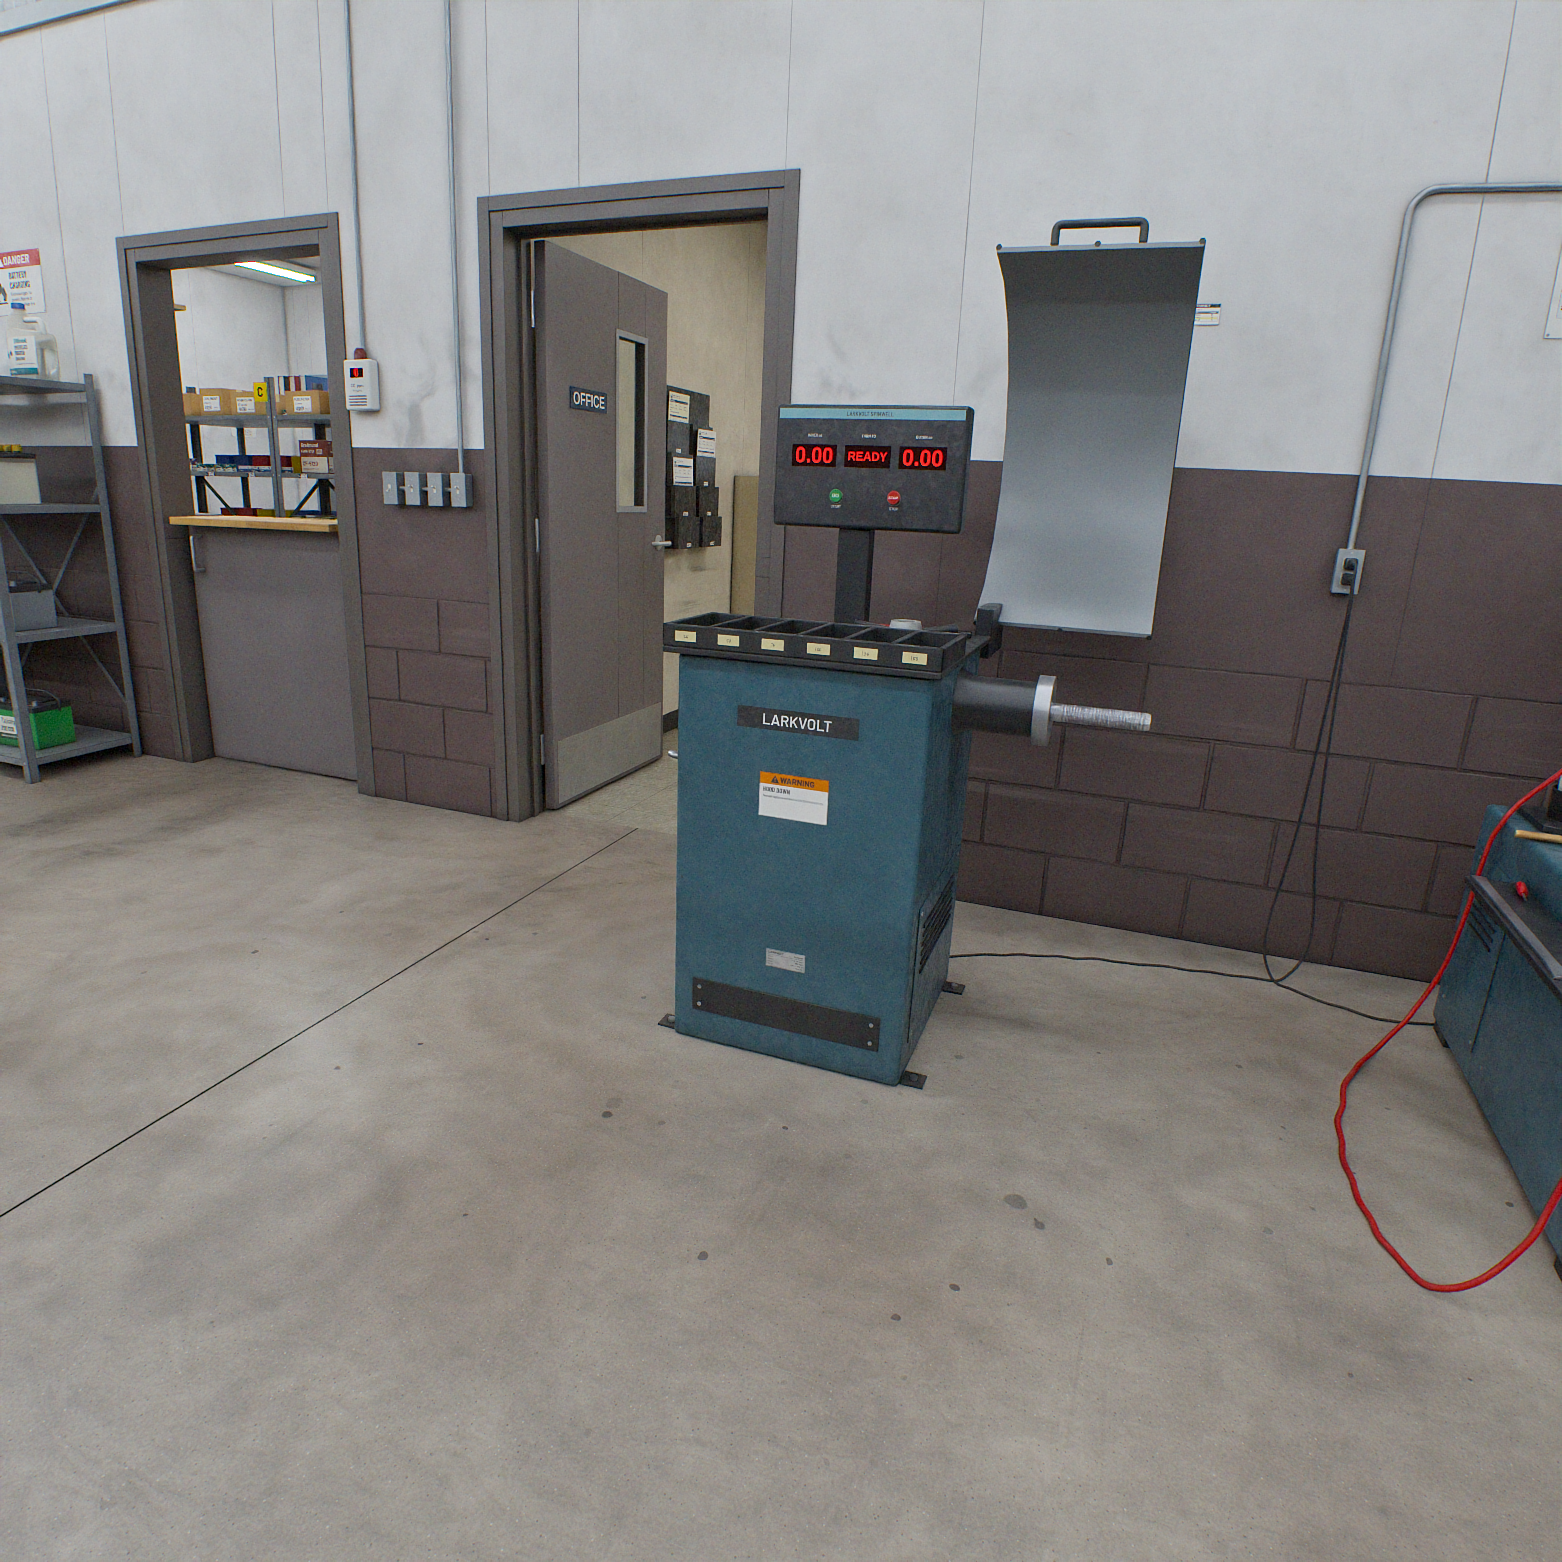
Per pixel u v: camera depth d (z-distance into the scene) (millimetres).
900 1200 1767
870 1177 1825
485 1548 1139
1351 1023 2439
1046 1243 1672
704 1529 1175
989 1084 2134
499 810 3688
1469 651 2437
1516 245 2195
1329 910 2713
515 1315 1481
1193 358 2501
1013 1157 1895
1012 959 2729
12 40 3649
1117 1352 1453
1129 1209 1760
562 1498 1205
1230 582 2602
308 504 9627
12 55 3667
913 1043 2220
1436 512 2389
